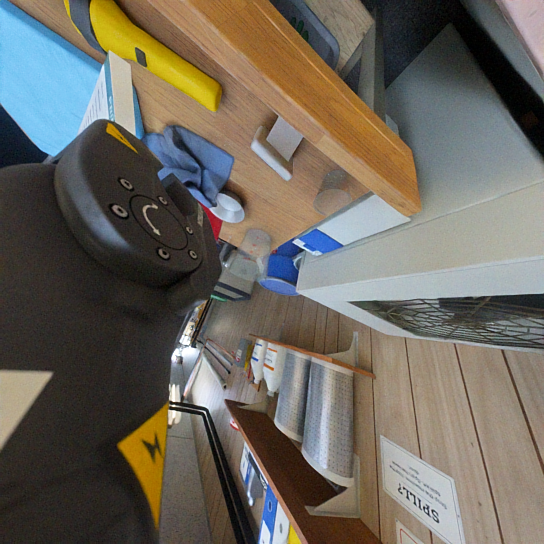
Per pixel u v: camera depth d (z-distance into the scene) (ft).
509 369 1.822
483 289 1.110
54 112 1.220
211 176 1.335
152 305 0.178
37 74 1.028
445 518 1.769
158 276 0.179
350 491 2.334
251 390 5.277
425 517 1.863
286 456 2.921
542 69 0.678
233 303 10.967
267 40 0.602
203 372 10.049
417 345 2.457
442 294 1.289
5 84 1.154
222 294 9.998
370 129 0.789
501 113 1.190
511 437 1.668
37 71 1.013
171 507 4.510
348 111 0.739
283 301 5.888
